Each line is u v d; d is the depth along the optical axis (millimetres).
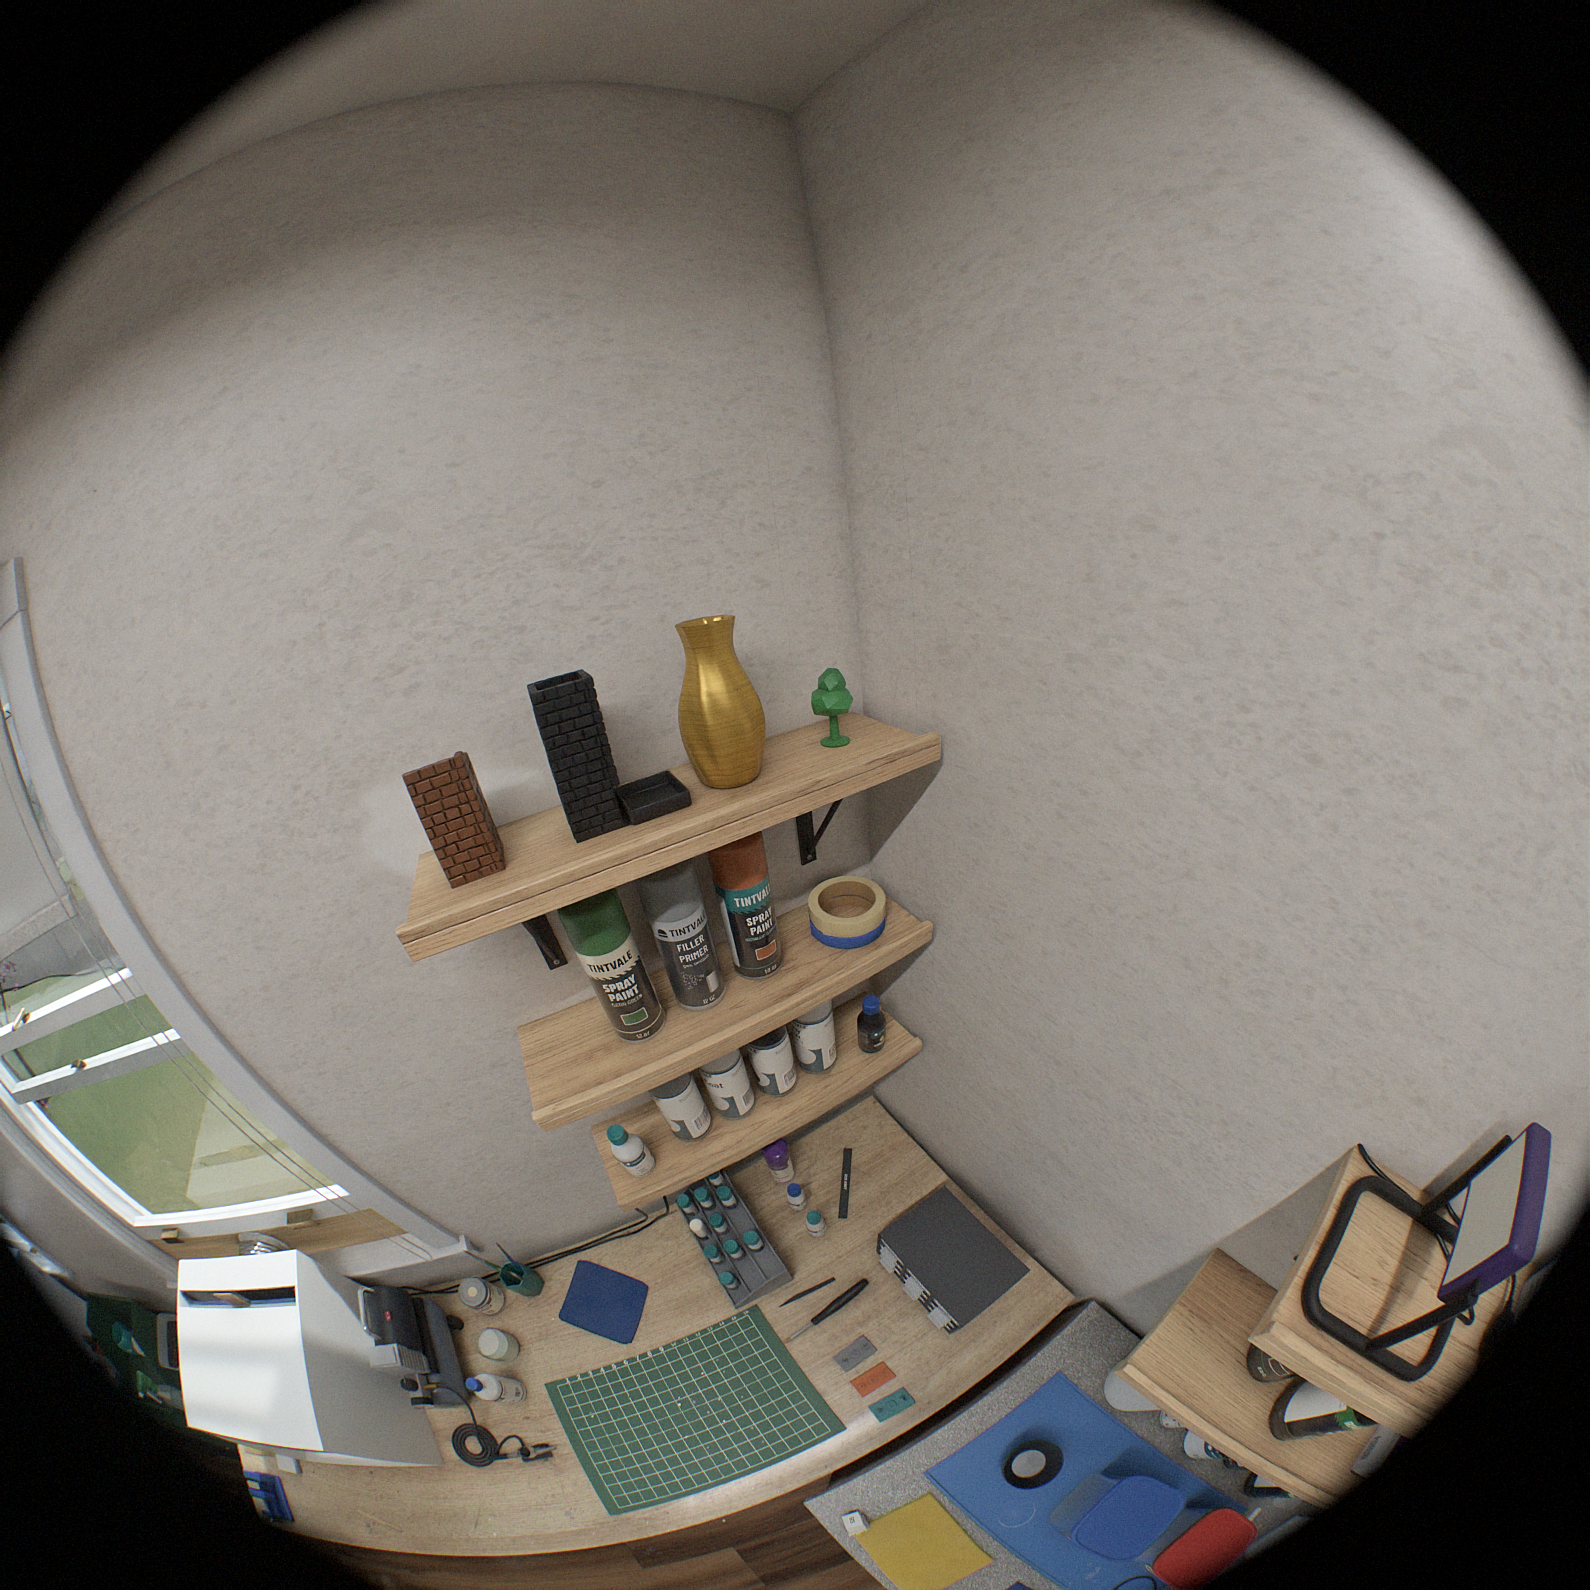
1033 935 529
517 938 533
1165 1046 393
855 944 650
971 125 180
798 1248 758
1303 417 157
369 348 252
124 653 207
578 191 262
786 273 404
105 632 185
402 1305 449
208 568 245
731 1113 686
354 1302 428
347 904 415
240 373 186
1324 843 236
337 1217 509
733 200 334
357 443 288
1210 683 290
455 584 387
